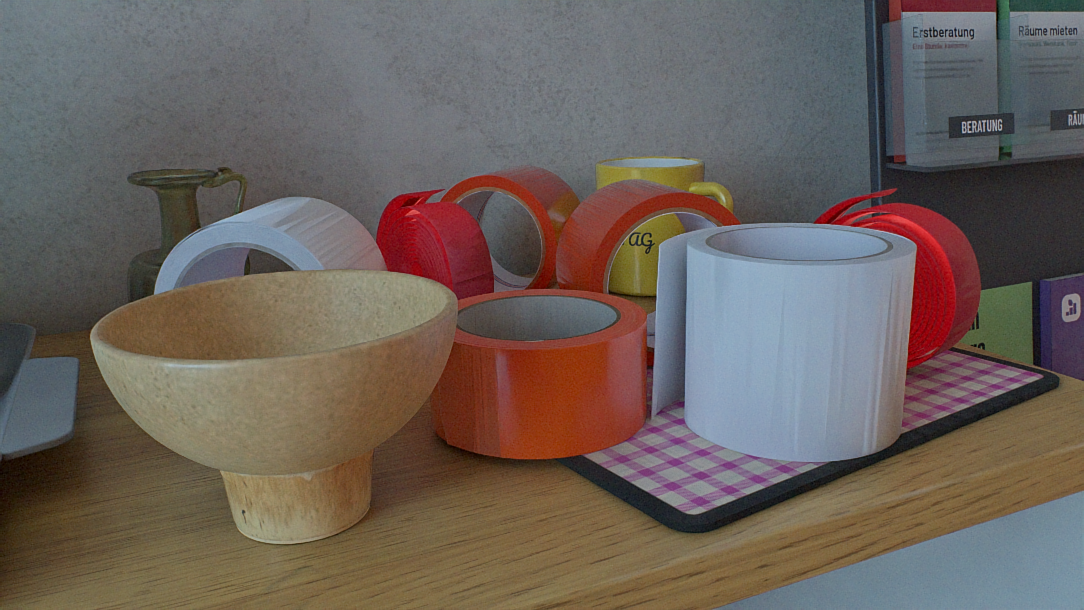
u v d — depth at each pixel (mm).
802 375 365
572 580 300
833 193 874
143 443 423
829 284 354
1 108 570
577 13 720
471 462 393
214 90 620
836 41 834
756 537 325
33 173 586
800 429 371
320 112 653
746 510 338
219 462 296
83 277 612
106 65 589
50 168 589
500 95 708
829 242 429
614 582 301
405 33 666
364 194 681
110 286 621
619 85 750
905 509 354
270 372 270
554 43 717
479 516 345
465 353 381
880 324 365
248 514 326
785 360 365
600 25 731
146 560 320
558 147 740
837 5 825
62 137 588
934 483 362
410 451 406
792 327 361
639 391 406
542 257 607
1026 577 499
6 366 520
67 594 300
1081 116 717
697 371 399
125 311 334
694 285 394
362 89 662
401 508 353
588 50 731
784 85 821
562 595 293
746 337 371
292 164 653
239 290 381
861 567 621
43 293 604
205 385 271
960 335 465
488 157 716
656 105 769
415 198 562
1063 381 471
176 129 616
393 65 668
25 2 563
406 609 287
